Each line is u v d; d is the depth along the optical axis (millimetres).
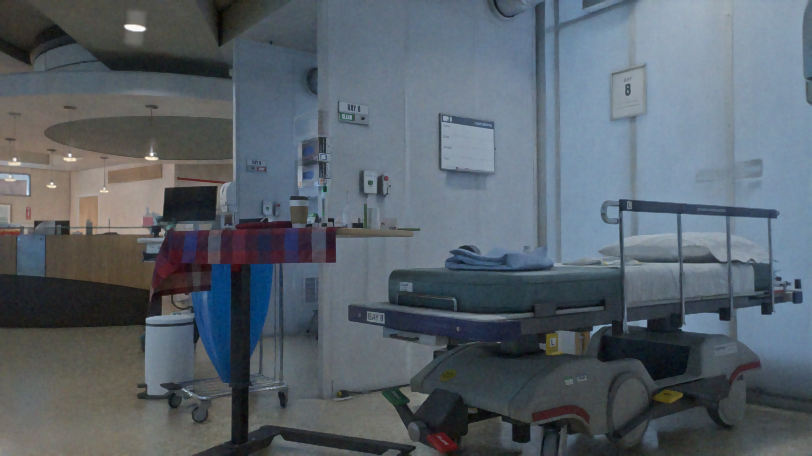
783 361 3324
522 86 4541
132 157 10855
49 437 2865
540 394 2141
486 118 4318
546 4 4572
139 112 7297
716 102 3607
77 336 6175
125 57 6705
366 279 3700
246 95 5938
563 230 4427
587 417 2253
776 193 3357
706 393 2746
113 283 6977
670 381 2641
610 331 3202
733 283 2874
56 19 5615
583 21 4319
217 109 7145
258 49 6023
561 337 4428
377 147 3770
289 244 2059
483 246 4272
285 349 5255
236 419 2451
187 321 3661
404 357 3852
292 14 5480
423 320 2092
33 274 6935
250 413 3228
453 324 1977
